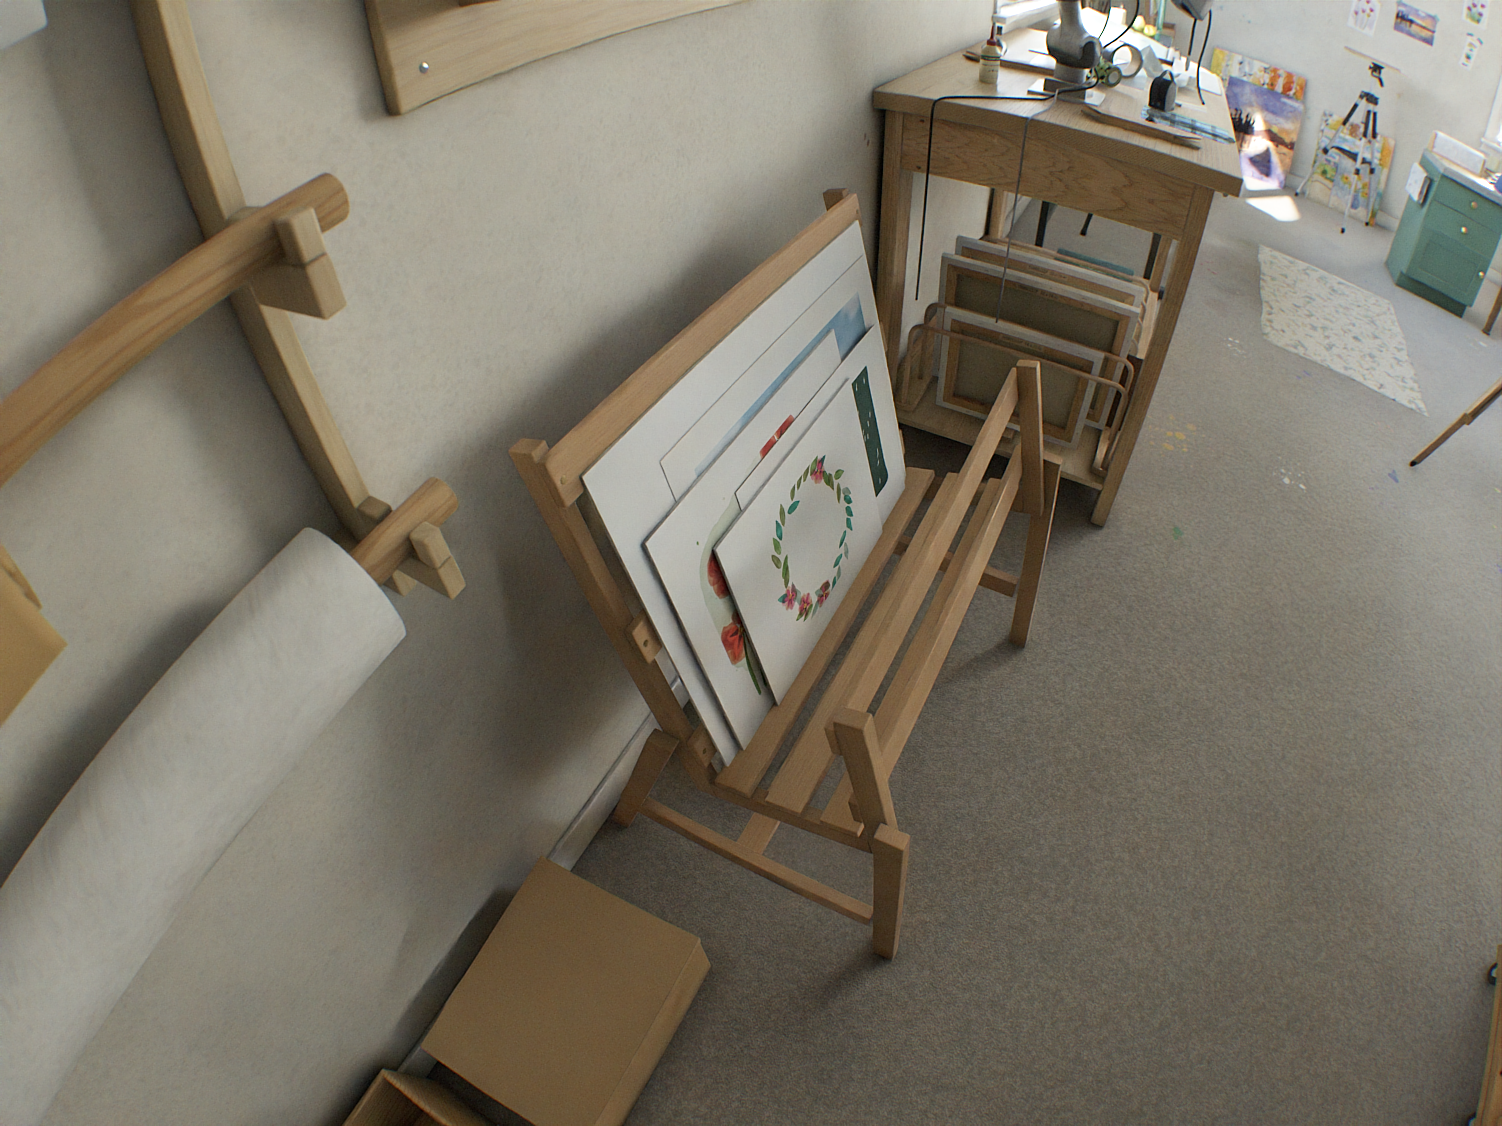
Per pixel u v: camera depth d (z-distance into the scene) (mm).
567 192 676
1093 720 1356
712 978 1081
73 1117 363
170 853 342
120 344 270
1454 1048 793
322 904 678
